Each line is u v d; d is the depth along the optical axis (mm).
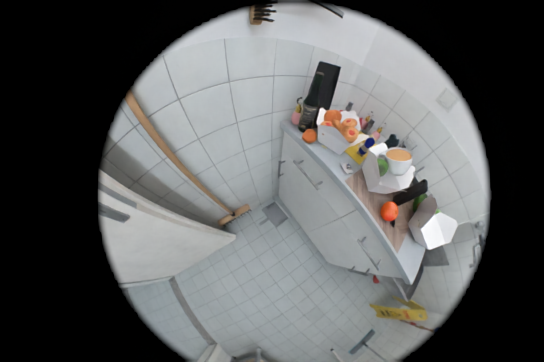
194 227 417
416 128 330
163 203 347
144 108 98
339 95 490
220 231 680
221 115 287
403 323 556
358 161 405
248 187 763
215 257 880
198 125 259
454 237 284
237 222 1062
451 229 155
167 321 386
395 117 391
